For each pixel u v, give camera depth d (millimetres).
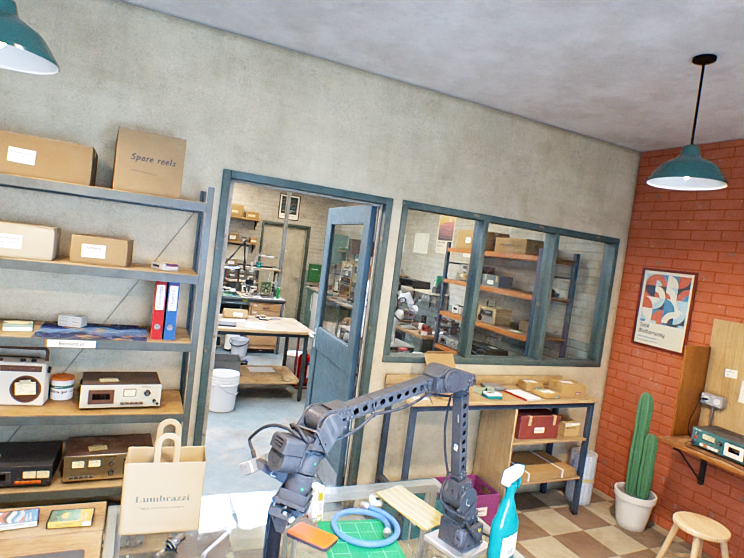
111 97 2584
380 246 3305
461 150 3482
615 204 4145
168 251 2774
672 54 2362
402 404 3496
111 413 2386
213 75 2775
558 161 3848
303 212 10140
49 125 2485
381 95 3197
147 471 1343
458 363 3646
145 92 2646
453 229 6664
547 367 4018
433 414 3611
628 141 3935
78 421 2321
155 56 2648
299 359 6162
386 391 1210
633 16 2071
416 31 2484
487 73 2914
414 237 7621
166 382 2839
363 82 3138
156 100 2672
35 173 2175
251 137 2894
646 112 3214
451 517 1477
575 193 3952
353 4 2288
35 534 1289
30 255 2218
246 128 2877
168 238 2767
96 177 2594
